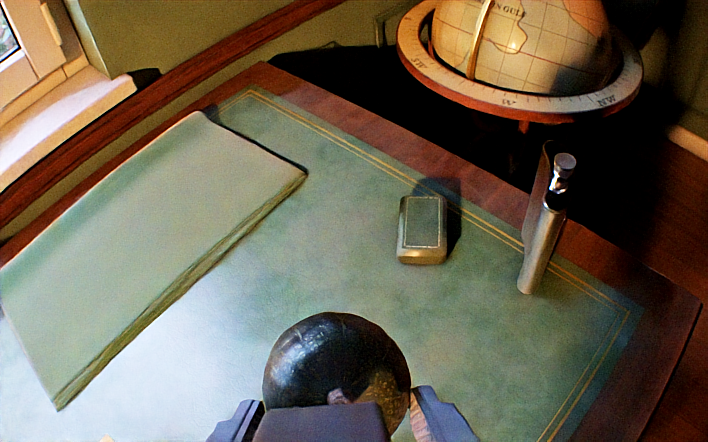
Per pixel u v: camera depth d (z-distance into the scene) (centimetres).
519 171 173.4
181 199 64.3
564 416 41.0
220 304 53.5
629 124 190.2
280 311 52.2
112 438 43.4
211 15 77.0
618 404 40.8
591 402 41.4
